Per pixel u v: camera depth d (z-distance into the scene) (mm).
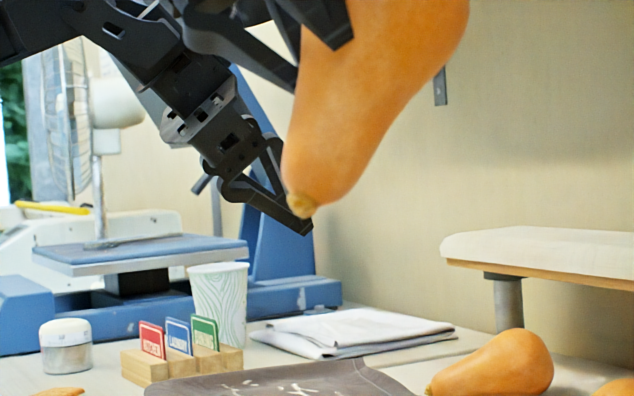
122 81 2004
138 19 659
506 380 966
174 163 2537
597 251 930
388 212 1572
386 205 1576
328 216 1765
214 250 1506
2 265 2133
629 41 1072
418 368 1152
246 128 645
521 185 1262
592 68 1127
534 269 1017
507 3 1257
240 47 451
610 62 1101
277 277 1663
